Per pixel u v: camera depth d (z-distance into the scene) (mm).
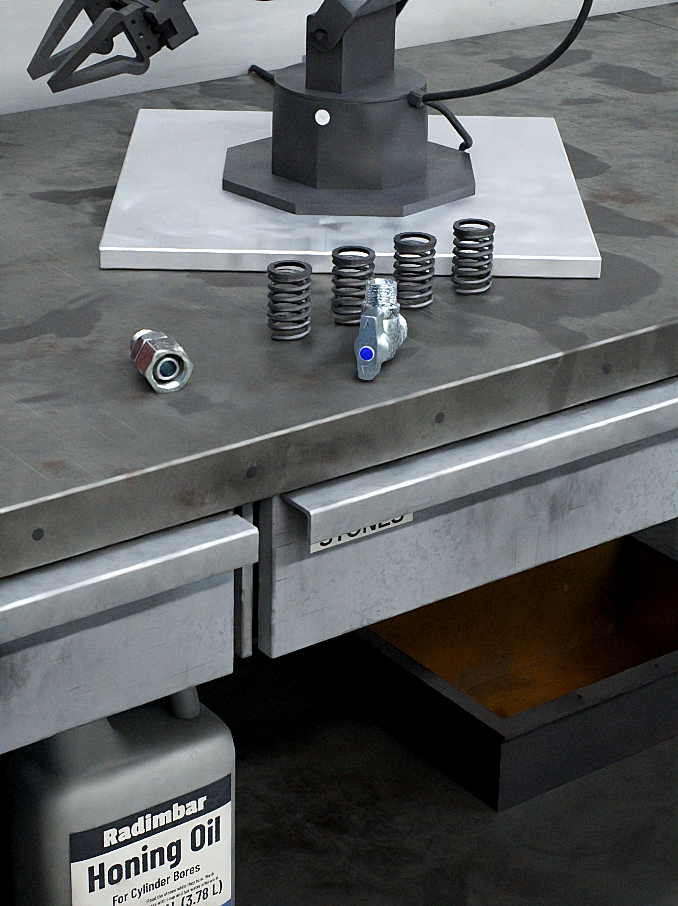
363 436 1392
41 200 1750
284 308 1472
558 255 1606
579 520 1570
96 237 1671
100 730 1724
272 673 2264
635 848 1994
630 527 1608
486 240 1578
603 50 2237
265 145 1814
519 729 1962
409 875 1948
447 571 1504
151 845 1771
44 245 1652
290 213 1681
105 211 1729
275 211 1685
